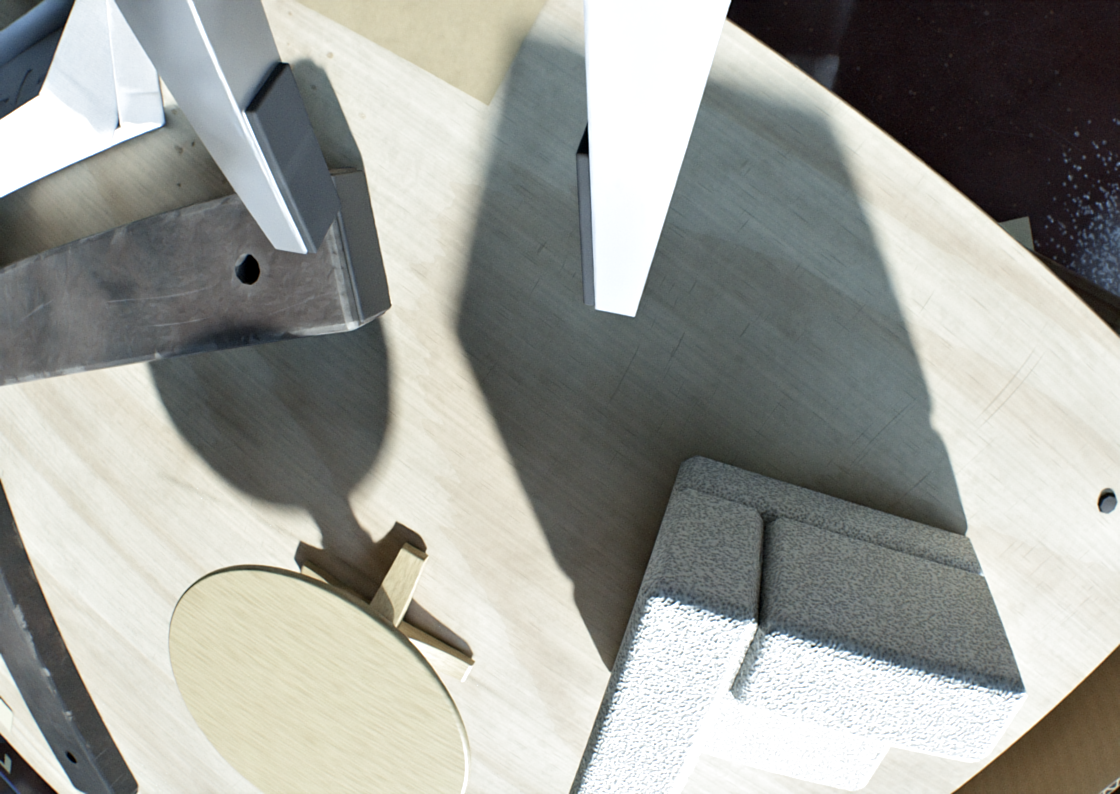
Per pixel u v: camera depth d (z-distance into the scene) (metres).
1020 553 0.242
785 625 0.177
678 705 0.186
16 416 0.332
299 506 0.300
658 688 0.186
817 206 0.229
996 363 0.228
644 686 0.186
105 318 0.269
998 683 0.169
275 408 0.291
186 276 0.255
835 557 0.210
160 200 0.279
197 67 0.097
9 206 0.300
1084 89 0.695
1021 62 0.706
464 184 0.251
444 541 0.289
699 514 0.217
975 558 0.227
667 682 0.185
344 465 0.290
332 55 0.249
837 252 0.231
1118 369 0.219
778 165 0.228
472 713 0.310
